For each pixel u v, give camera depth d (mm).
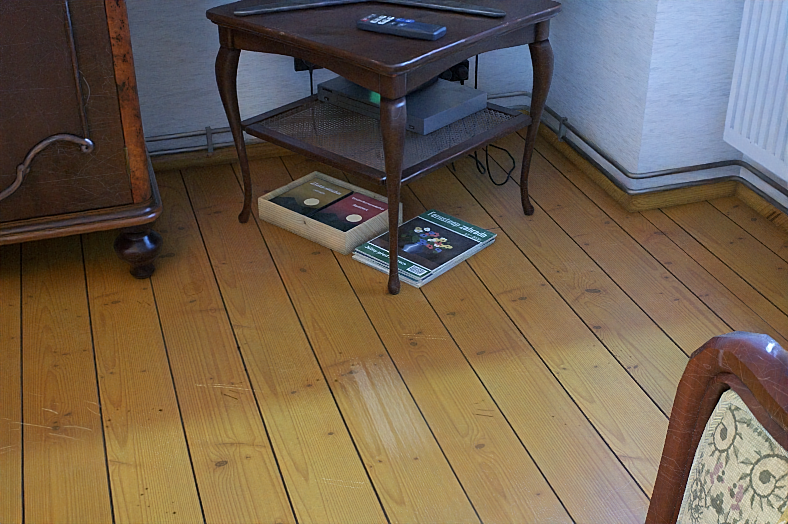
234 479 1763
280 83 2864
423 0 2331
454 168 2801
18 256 2450
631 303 2250
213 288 2316
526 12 2289
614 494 1724
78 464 1797
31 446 1840
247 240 2513
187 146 2869
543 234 2531
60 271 2387
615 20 2573
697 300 2259
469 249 2428
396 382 2003
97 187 2178
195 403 1948
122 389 1988
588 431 1869
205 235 2537
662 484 607
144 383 2005
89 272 2382
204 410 1929
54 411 1928
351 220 2497
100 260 2431
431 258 2391
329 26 2204
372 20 2165
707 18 2436
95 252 2465
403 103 2064
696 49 2469
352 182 2797
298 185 2680
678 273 2362
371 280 2343
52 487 1746
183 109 2813
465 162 2908
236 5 2353
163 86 2764
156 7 2656
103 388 1991
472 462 1798
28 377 2023
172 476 1770
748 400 542
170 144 2850
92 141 2119
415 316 2210
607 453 1816
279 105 2895
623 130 2626
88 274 2374
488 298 2272
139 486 1748
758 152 2403
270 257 2439
